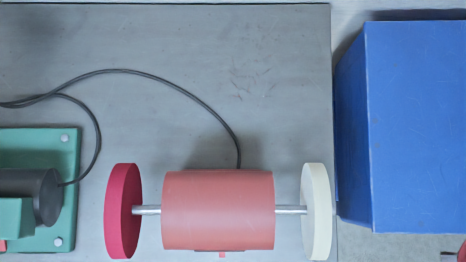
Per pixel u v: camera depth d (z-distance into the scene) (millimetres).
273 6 932
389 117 864
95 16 933
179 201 669
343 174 1071
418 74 875
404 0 945
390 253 1692
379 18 1038
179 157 889
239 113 901
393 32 888
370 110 866
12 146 865
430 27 888
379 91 871
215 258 861
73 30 929
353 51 982
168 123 899
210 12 931
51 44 925
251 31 925
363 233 1703
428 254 1691
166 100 906
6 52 923
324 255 677
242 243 681
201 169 832
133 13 933
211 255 862
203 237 673
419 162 851
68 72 916
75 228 865
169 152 891
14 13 935
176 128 897
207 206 666
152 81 912
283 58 916
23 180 745
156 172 885
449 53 880
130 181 710
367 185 876
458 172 848
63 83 913
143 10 933
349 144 1013
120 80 913
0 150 865
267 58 916
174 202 669
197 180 690
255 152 889
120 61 918
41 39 927
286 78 910
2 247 714
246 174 705
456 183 845
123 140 895
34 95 910
